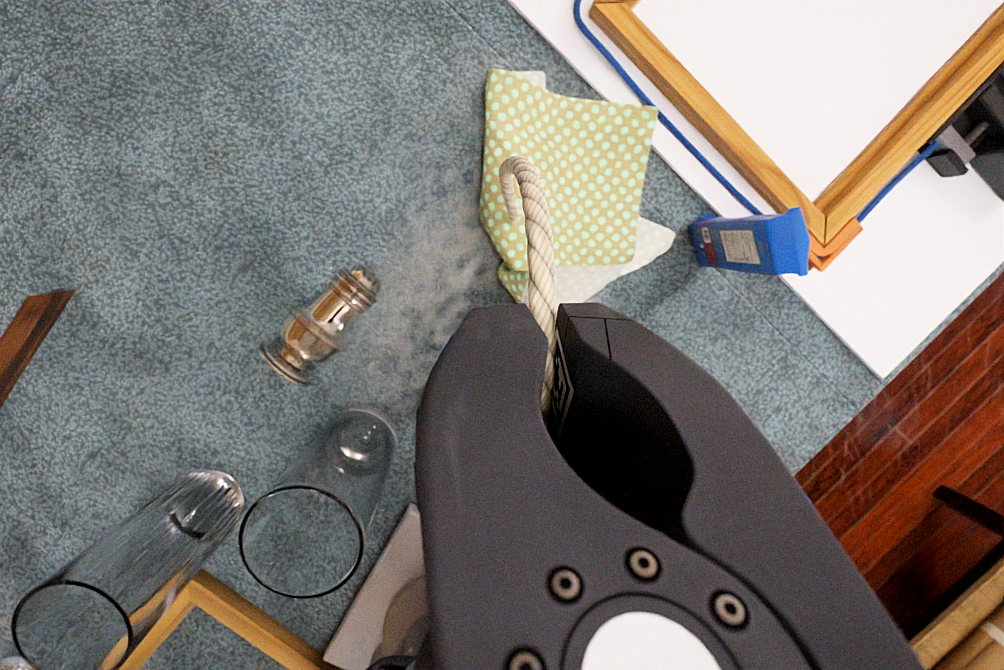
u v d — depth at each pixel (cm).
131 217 37.5
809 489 138.8
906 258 39.7
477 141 37.5
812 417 42.5
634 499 11.7
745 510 8.2
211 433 40.6
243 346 39.5
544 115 36.7
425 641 7.7
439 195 38.1
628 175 38.1
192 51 35.7
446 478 8.4
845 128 37.8
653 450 10.6
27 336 36.8
